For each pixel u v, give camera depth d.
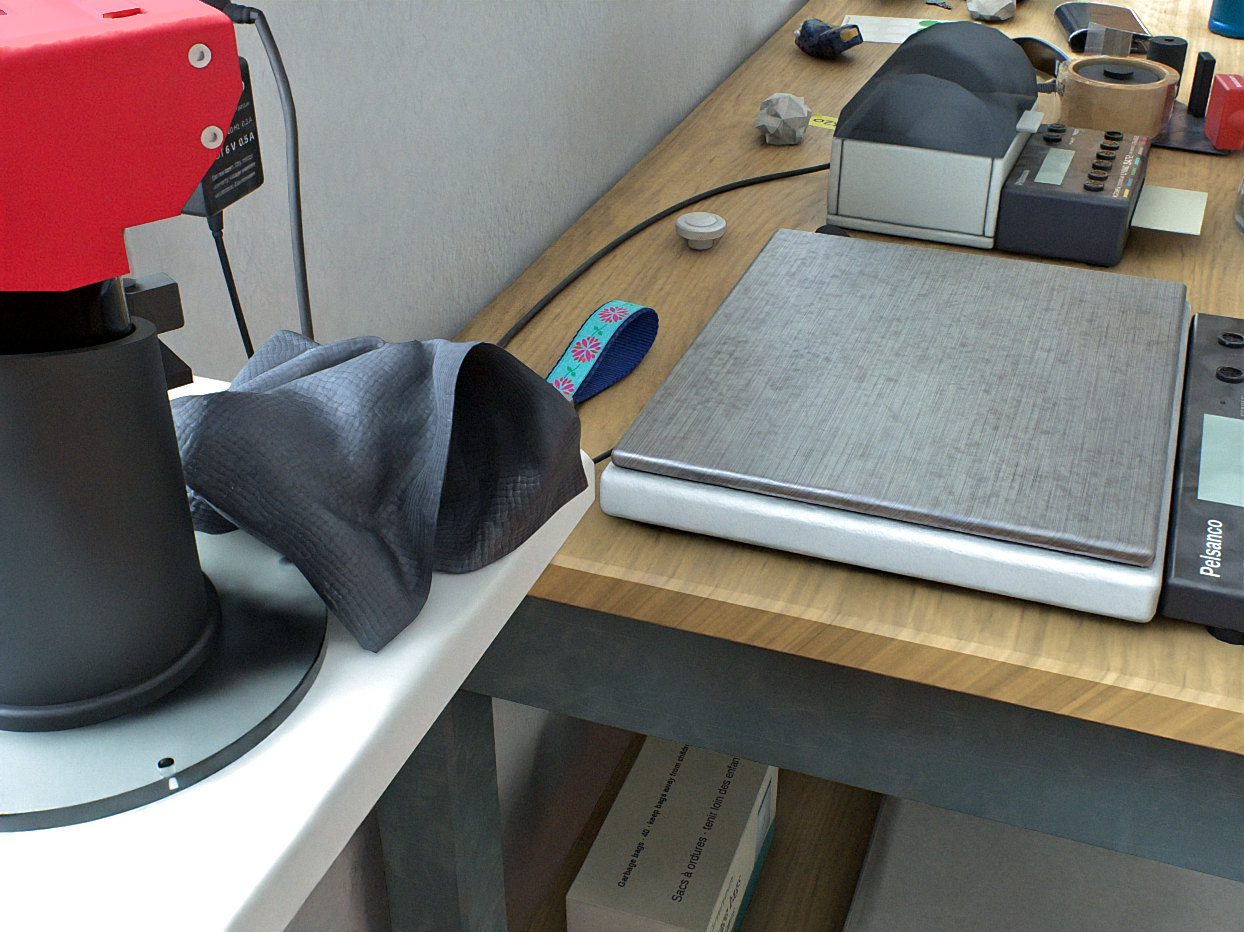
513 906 1.307
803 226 1.098
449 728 0.869
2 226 0.340
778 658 0.765
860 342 0.832
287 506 0.445
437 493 0.453
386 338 0.890
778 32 1.555
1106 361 0.811
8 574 0.382
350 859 0.973
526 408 0.476
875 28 1.563
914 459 0.723
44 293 0.357
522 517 0.481
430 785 0.896
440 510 0.501
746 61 1.464
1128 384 0.788
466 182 0.955
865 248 0.946
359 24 0.796
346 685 0.433
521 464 0.483
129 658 0.409
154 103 0.349
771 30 1.596
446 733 0.870
